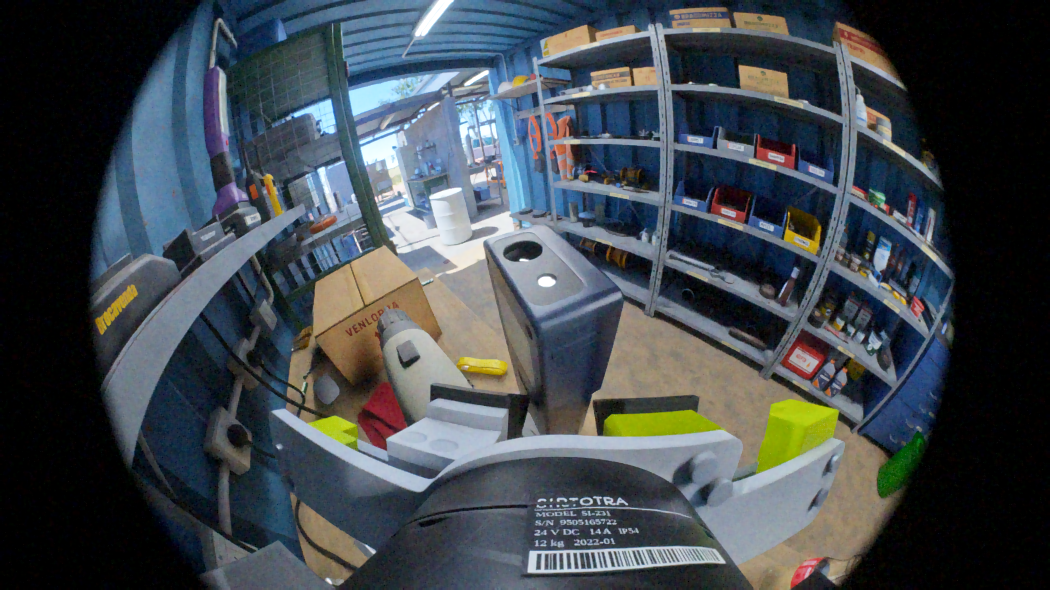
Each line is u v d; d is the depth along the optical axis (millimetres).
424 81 3364
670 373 1325
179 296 55
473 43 1601
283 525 153
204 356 191
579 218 2229
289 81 516
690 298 1653
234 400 217
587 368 74
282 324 656
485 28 1319
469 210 4406
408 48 1308
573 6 1014
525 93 2057
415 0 691
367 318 451
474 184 7811
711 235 1467
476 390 72
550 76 1821
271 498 177
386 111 2828
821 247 668
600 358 74
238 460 142
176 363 113
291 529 163
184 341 146
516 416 82
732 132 940
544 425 99
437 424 59
